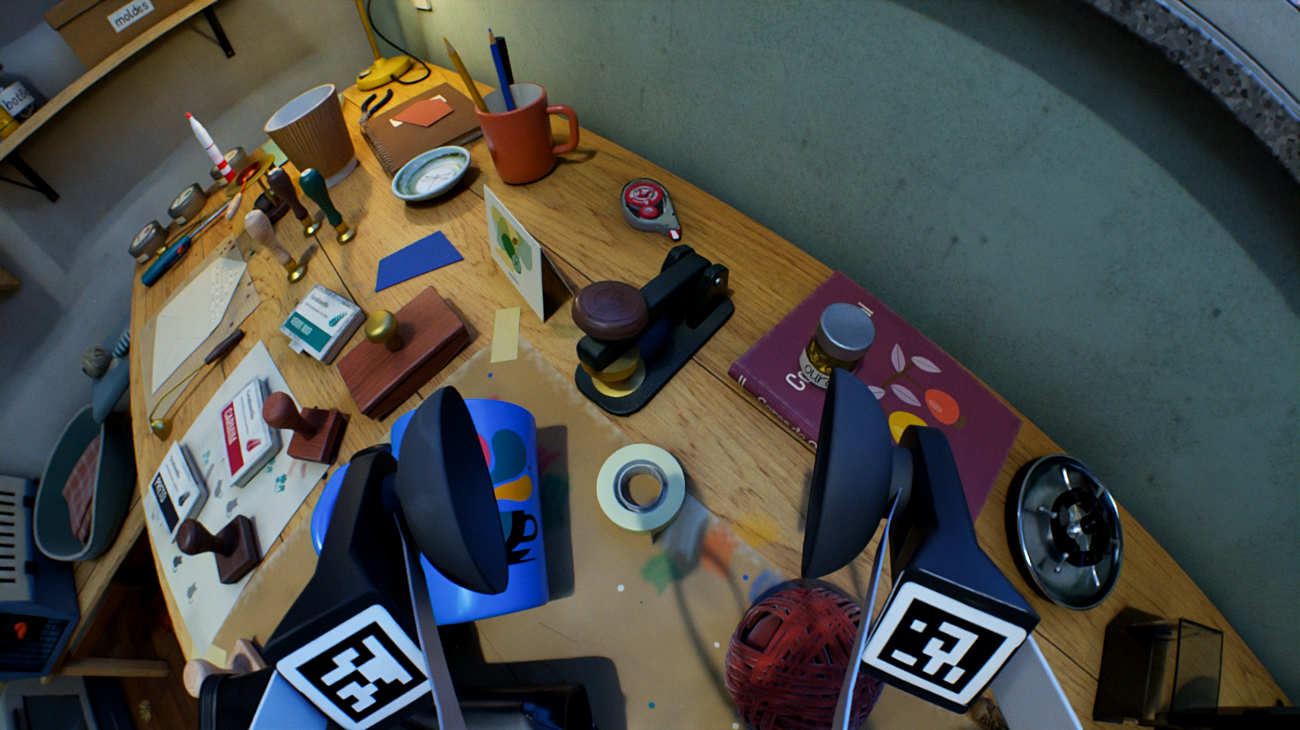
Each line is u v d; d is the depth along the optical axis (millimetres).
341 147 370
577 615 240
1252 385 174
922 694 54
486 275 345
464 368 303
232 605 192
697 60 319
